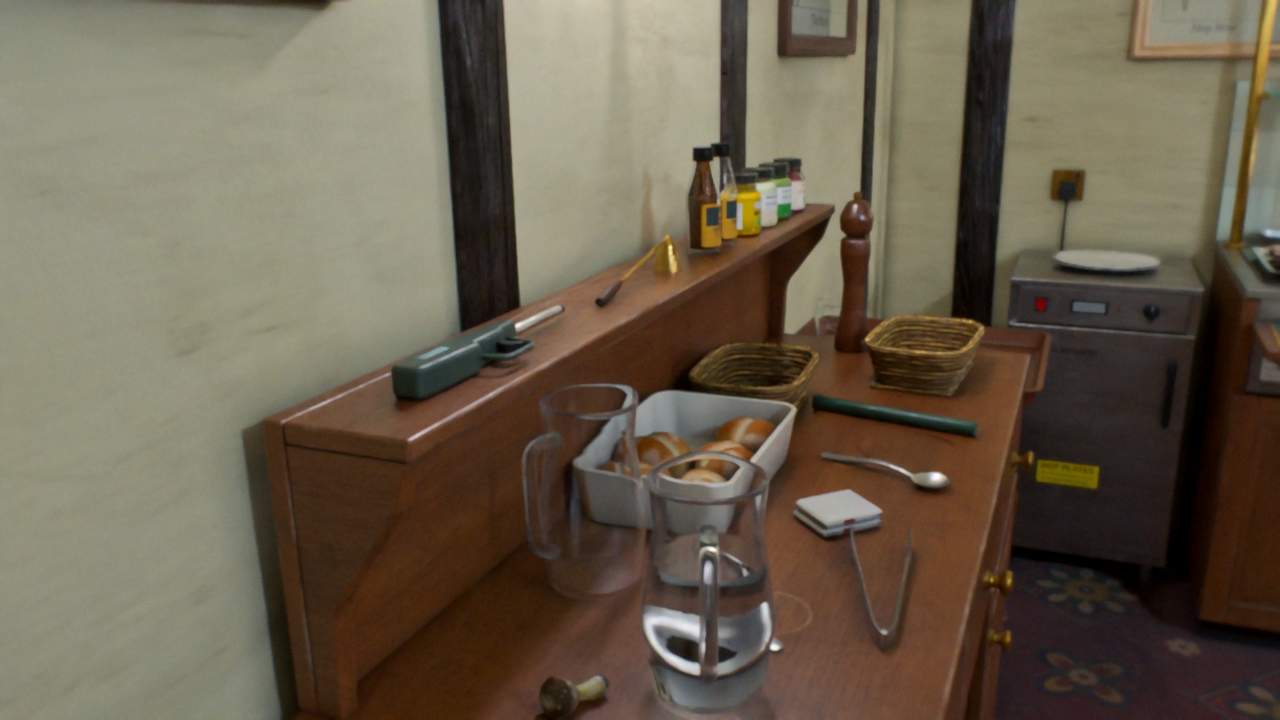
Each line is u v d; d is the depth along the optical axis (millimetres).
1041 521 2810
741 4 1727
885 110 3053
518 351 874
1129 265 2741
